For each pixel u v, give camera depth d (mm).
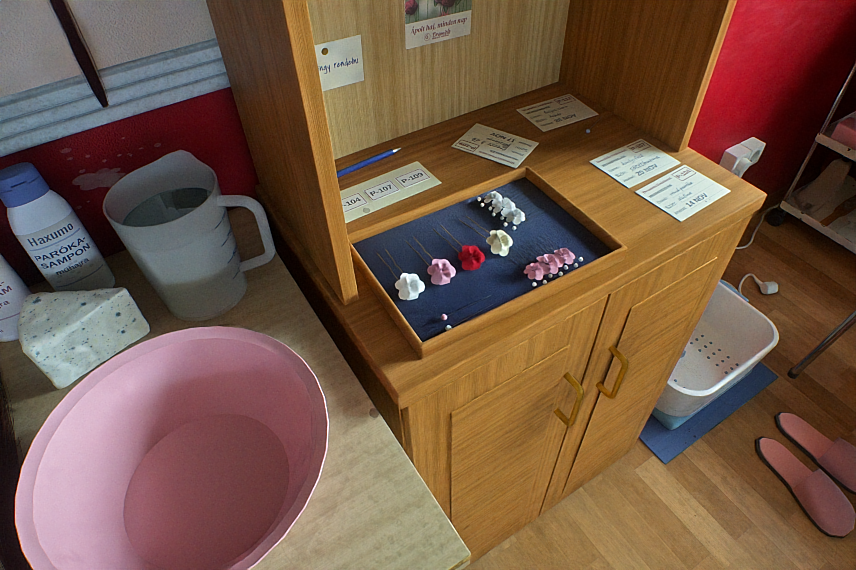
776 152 1697
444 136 819
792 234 1816
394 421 618
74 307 543
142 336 600
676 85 737
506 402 661
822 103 1664
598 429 960
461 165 768
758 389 1407
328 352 584
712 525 1180
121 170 658
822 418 1349
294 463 485
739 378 1343
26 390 556
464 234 659
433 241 651
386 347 556
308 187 515
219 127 693
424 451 627
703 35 673
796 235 1812
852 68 1442
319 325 609
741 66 1274
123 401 492
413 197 721
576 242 646
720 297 1425
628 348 782
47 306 545
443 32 749
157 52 600
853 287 1647
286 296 640
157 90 614
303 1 374
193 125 673
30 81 550
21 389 557
